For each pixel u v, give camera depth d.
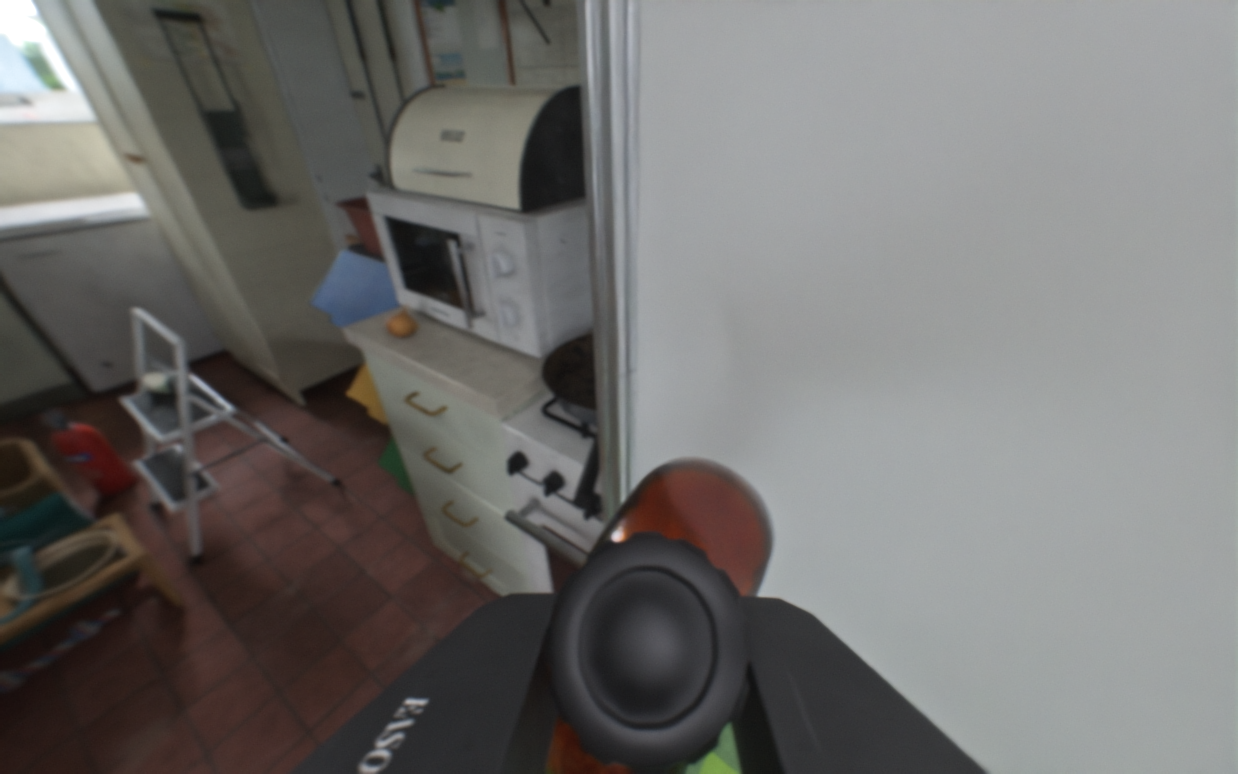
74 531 1.305
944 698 0.259
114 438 2.015
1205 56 0.115
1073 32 0.125
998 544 0.201
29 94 2.240
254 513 1.668
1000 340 0.167
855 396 0.210
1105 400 0.157
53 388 2.185
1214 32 0.112
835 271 0.191
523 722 0.066
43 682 1.191
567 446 0.725
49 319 2.049
